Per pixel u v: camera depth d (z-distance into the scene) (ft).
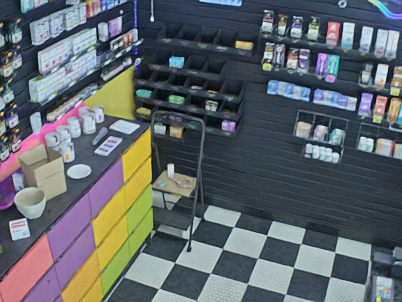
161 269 11.524
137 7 11.457
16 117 7.858
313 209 12.607
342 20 9.798
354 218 12.260
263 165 12.489
